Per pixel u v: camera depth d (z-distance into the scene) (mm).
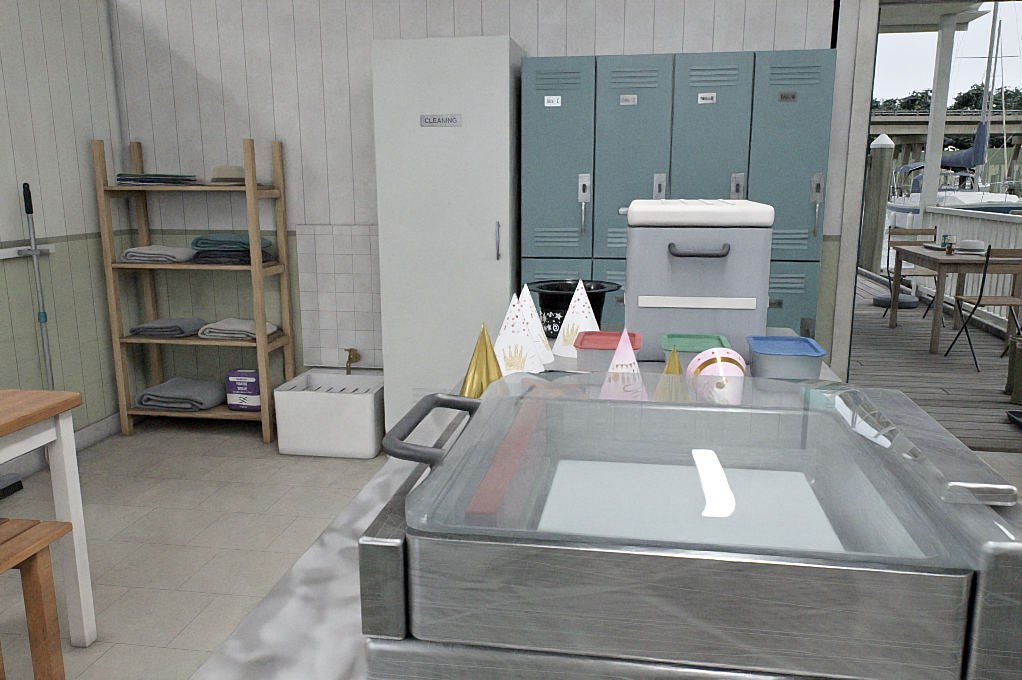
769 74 3272
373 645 530
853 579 469
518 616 508
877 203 11135
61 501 2232
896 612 469
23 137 3583
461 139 3470
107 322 4175
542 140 3466
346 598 824
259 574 2738
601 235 3507
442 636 520
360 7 3919
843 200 3747
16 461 3582
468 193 3512
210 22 4050
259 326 3965
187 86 4135
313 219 4171
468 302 3611
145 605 2544
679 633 493
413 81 3453
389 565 516
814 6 3605
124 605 2545
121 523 3146
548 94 3424
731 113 3324
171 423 4418
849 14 3589
